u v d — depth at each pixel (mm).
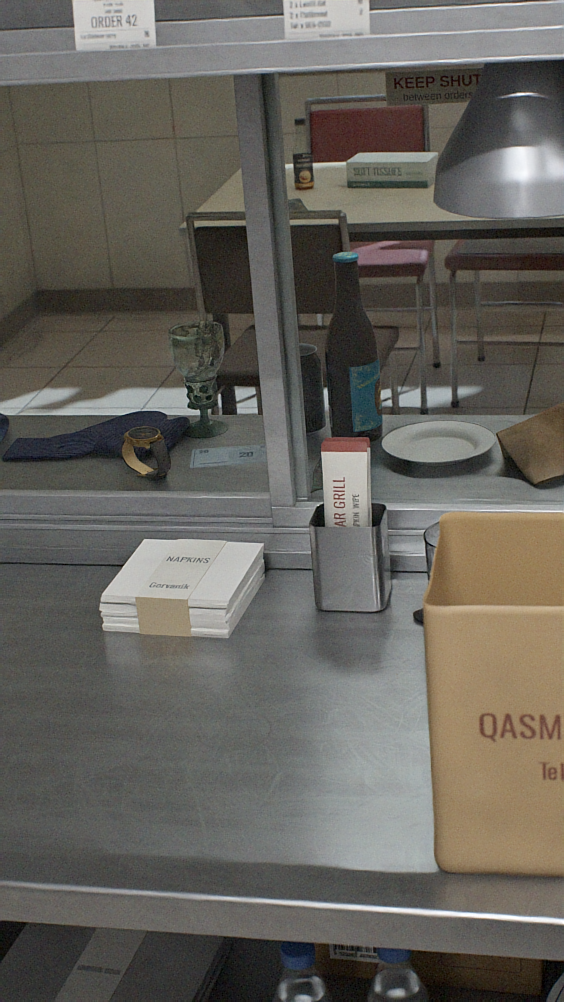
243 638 1778
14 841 1458
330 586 1803
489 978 1782
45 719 1651
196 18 1390
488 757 1314
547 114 1440
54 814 1493
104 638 1803
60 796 1519
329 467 1787
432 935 1330
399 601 1829
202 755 1566
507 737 1304
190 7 1387
